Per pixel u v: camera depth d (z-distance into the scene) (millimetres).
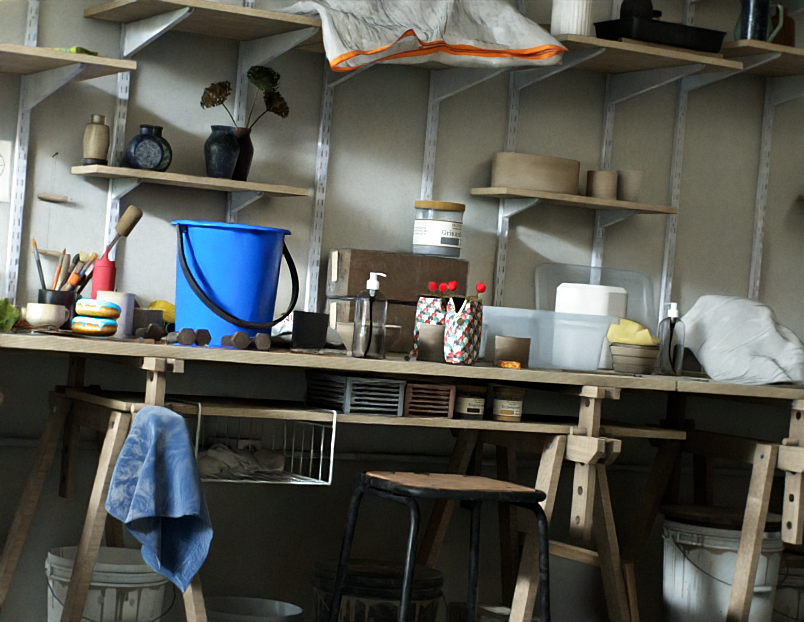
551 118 5320
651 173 5486
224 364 4854
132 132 4748
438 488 3922
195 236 4184
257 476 4138
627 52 4930
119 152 4718
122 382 4765
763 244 5687
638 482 5513
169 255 4809
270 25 4531
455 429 4902
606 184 5224
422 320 4783
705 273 5592
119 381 4761
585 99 5370
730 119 5609
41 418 4672
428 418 4263
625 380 4442
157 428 3805
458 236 5001
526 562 4388
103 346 3843
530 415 4776
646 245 5489
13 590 4658
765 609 4858
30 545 4673
